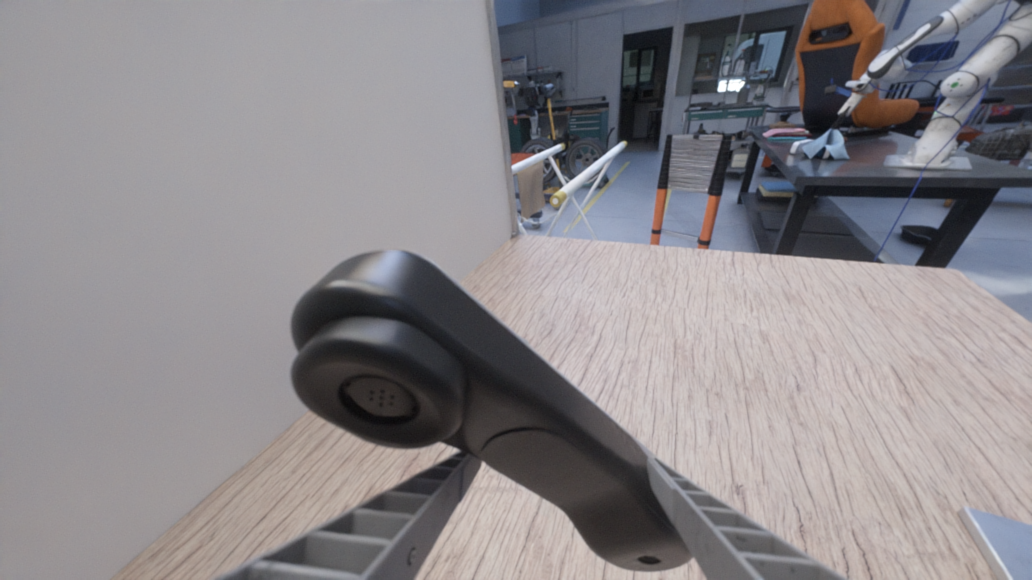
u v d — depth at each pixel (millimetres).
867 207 3155
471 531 415
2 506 327
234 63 440
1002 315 667
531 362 120
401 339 81
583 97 6855
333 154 583
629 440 151
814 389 553
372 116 644
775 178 4299
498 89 1031
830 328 679
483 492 456
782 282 843
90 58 335
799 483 430
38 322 330
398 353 78
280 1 477
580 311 811
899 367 577
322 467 510
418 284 94
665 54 7945
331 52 554
